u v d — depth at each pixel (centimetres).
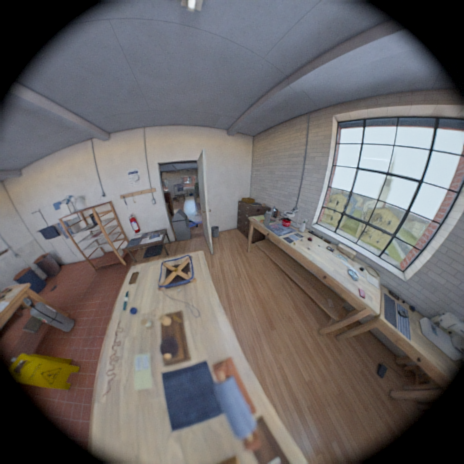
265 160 200.3
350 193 88.8
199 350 30.1
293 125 112.1
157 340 29.6
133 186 150.6
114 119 56.6
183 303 51.8
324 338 65.2
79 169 69.5
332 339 60.7
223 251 227.1
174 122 121.5
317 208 128.4
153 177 164.4
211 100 82.1
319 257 89.2
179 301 52.6
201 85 54.5
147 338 28.8
